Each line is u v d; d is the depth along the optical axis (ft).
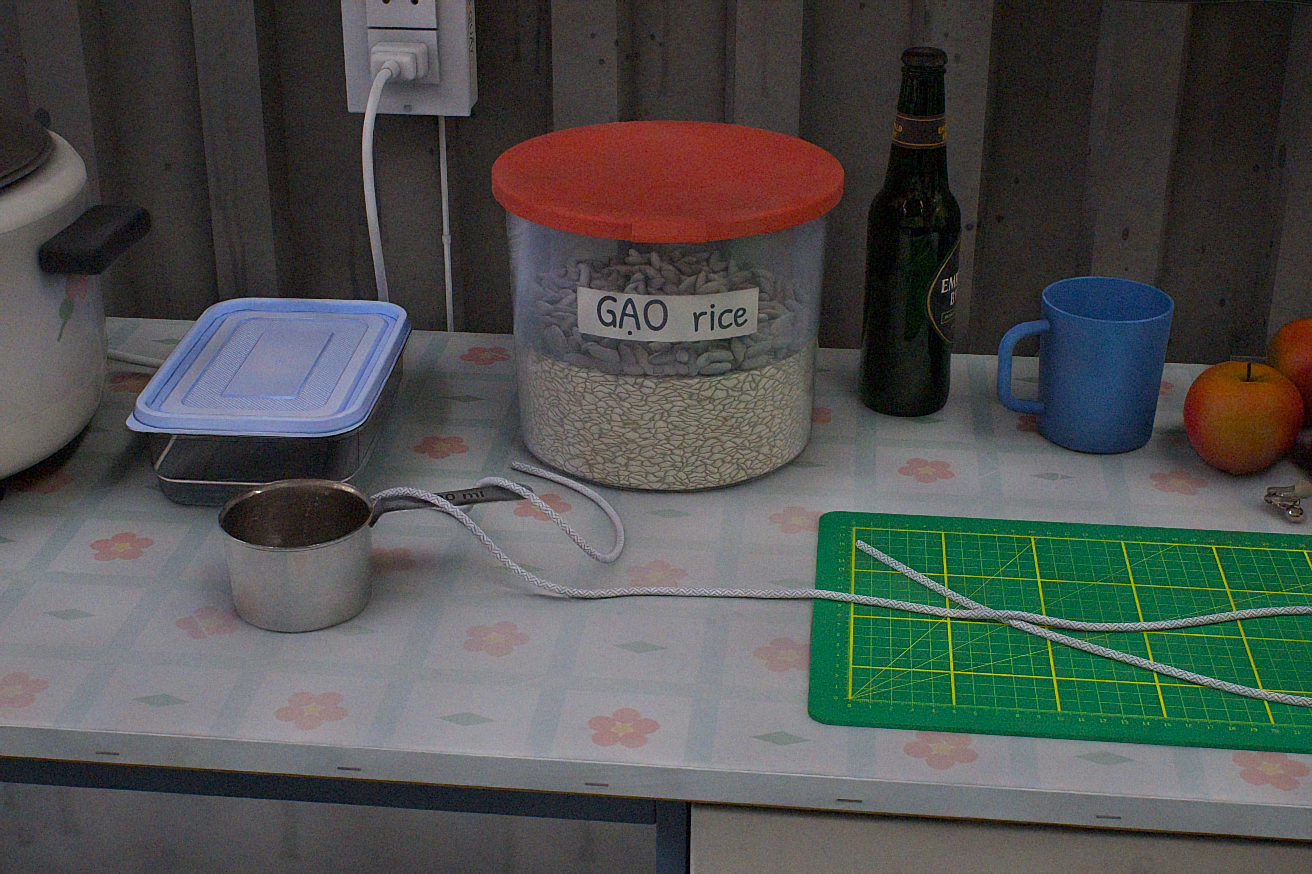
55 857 5.373
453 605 3.320
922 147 3.842
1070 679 3.096
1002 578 3.400
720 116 4.373
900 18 4.240
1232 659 3.156
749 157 3.843
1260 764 2.899
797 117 4.282
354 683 3.089
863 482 3.771
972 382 4.231
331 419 3.521
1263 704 3.032
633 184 3.673
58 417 3.637
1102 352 3.786
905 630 3.234
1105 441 3.873
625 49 4.299
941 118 3.839
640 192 3.628
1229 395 3.698
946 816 2.880
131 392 4.150
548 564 3.457
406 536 3.552
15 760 3.100
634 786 2.911
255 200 4.493
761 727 2.981
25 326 3.499
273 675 3.110
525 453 3.882
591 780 2.914
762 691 3.076
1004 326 4.515
